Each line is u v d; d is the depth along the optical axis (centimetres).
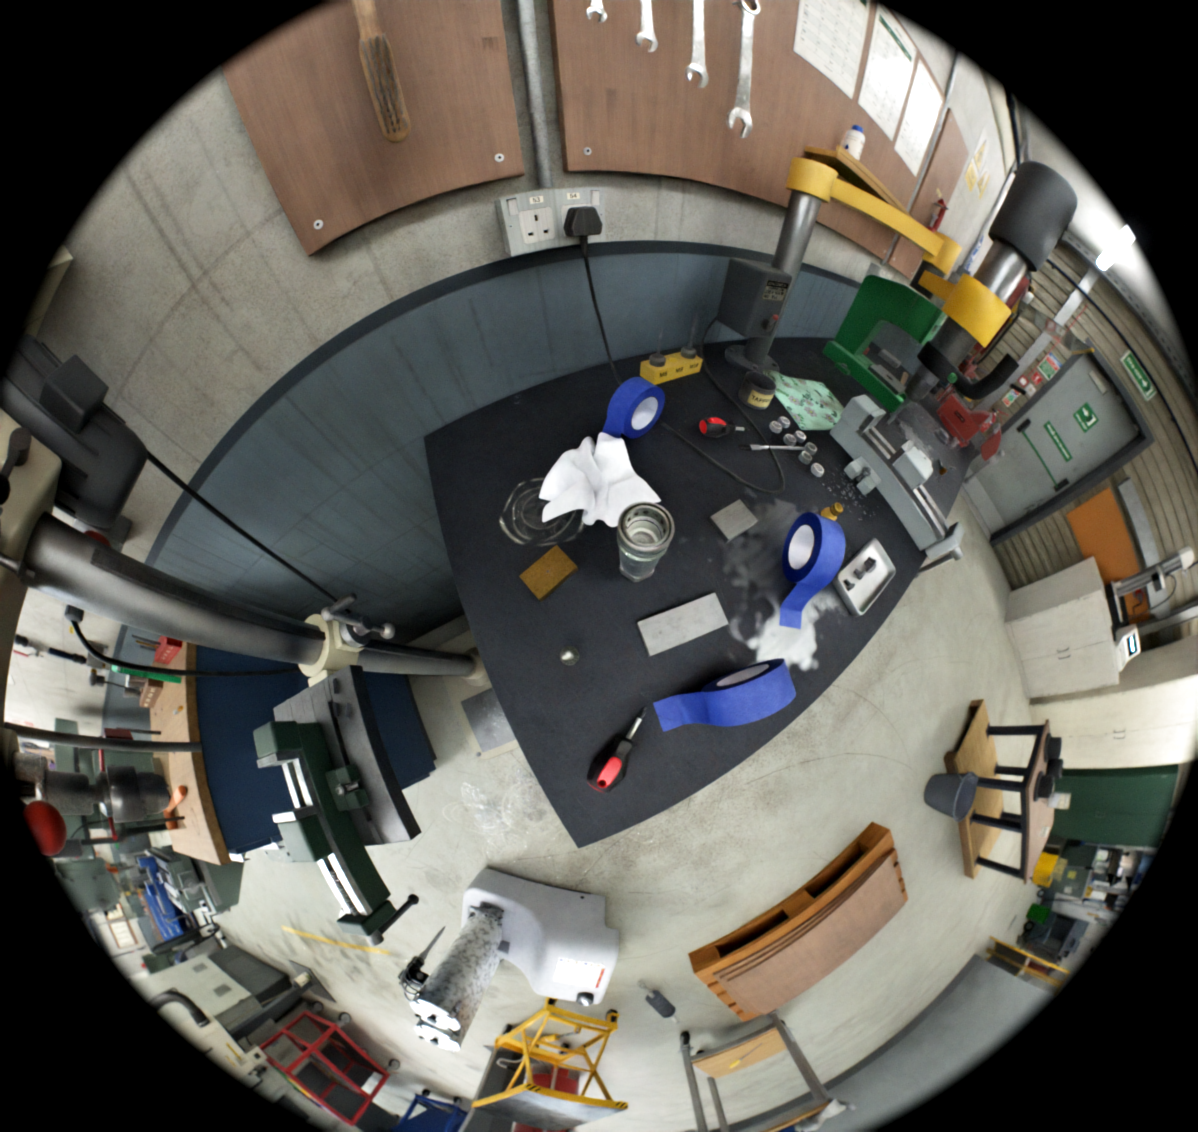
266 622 24.3
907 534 34.1
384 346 27.7
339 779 23.3
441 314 28.6
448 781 95.2
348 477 41.7
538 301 33.9
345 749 27.8
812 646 29.0
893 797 73.3
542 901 64.0
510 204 16.4
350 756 26.6
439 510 38.3
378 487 48.3
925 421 48.5
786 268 27.5
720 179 17.3
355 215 9.4
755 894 66.7
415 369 33.9
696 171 16.2
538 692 28.9
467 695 105.3
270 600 47.7
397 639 109.9
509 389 47.0
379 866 71.9
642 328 46.3
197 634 13.0
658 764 25.5
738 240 30.5
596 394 46.3
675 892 72.5
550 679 29.4
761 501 36.8
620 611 31.9
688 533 35.2
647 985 45.1
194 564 23.7
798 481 38.1
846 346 50.6
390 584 76.7
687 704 26.6
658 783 24.7
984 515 128.8
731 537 33.5
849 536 34.3
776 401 45.9
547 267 29.0
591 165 14.4
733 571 33.1
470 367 39.1
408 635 112.4
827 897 49.9
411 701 105.8
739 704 20.5
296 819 14.3
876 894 39.6
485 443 42.9
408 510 58.5
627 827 22.9
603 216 21.5
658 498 36.1
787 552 32.1
